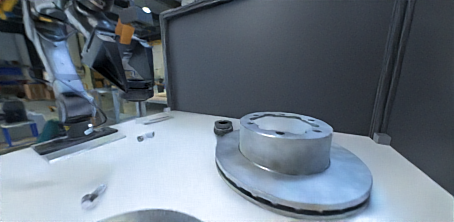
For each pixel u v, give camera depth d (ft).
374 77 1.479
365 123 1.576
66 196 0.849
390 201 0.777
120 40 0.962
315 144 0.825
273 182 0.795
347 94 1.607
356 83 1.555
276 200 0.703
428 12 1.075
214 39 2.285
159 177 0.997
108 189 0.897
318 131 0.943
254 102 2.146
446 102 0.884
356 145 1.396
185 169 1.079
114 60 0.865
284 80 1.895
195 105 2.716
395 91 1.358
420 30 1.135
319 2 1.587
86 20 0.934
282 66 1.878
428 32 1.060
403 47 1.287
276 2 1.785
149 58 1.133
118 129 1.952
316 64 1.697
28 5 1.315
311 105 1.795
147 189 0.892
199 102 2.657
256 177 0.837
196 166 1.112
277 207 0.718
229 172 0.885
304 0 1.647
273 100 2.008
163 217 0.655
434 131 0.944
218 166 1.054
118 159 1.228
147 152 1.335
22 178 1.012
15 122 6.961
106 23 0.975
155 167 1.109
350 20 1.492
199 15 2.340
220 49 2.264
